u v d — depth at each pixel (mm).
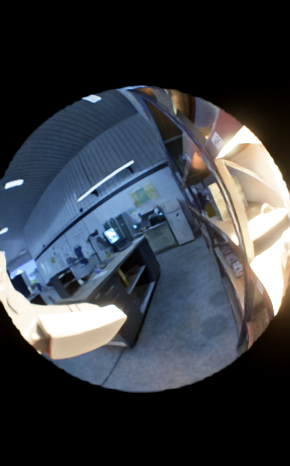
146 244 3019
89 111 2363
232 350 558
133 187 4713
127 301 1623
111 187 4917
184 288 2126
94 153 4649
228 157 781
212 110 403
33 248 7729
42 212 6393
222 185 351
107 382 615
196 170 1119
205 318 1267
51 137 2575
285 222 368
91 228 5664
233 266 899
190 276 2374
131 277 2337
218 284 1707
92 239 5787
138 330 1606
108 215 5279
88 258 6190
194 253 3213
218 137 180
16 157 1645
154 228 4325
